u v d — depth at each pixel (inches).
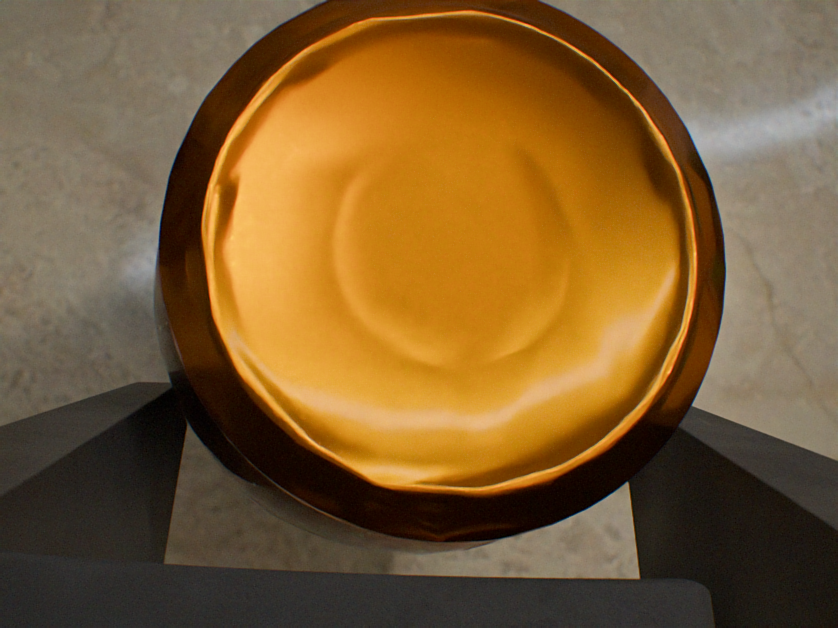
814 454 4.89
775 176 10.35
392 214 5.06
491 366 5.01
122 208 9.42
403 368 4.95
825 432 10.05
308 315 4.92
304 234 4.97
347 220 5.02
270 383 4.83
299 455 4.80
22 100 9.43
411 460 4.89
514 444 4.97
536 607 2.67
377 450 4.88
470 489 4.87
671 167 5.23
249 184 4.97
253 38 9.81
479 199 5.13
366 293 4.98
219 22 9.79
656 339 5.11
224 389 4.82
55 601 2.62
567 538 9.56
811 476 4.36
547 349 5.05
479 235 5.10
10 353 9.11
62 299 9.24
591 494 5.01
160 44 9.68
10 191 9.30
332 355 4.91
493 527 4.92
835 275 10.30
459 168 5.14
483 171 5.15
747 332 10.08
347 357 4.92
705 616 2.69
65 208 9.35
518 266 5.11
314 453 4.79
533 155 5.18
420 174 5.10
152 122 9.57
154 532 5.97
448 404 4.95
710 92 10.38
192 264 4.86
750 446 5.06
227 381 4.81
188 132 5.00
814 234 10.33
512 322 5.06
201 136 4.98
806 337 10.16
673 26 10.43
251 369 4.81
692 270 5.16
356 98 5.10
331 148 5.05
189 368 4.84
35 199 9.33
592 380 5.06
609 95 5.25
